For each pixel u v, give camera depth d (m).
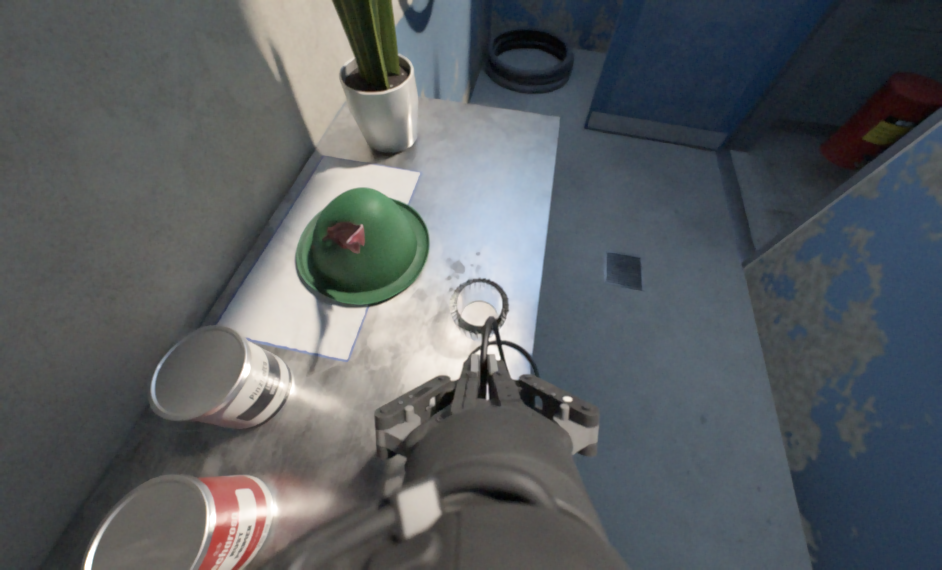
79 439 0.394
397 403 0.179
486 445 0.102
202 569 0.301
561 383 1.333
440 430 0.120
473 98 2.255
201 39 0.451
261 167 0.591
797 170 1.959
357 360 0.490
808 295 1.241
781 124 2.103
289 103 0.630
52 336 0.354
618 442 1.231
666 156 2.001
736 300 1.529
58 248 0.346
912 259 0.938
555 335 1.432
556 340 1.421
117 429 0.433
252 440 0.436
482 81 2.355
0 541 0.342
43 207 0.330
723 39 1.562
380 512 0.075
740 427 1.263
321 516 0.397
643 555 1.070
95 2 0.341
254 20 0.526
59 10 0.318
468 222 0.620
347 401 0.461
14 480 0.344
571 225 1.730
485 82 2.350
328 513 0.399
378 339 0.506
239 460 0.424
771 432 1.256
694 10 1.501
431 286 0.552
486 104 2.225
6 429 0.332
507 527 0.071
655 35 1.613
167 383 0.359
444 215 0.627
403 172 0.680
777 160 1.999
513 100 2.251
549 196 0.655
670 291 1.547
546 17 2.454
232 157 0.530
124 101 0.380
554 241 1.678
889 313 0.971
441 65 1.502
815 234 1.257
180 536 0.295
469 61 2.029
